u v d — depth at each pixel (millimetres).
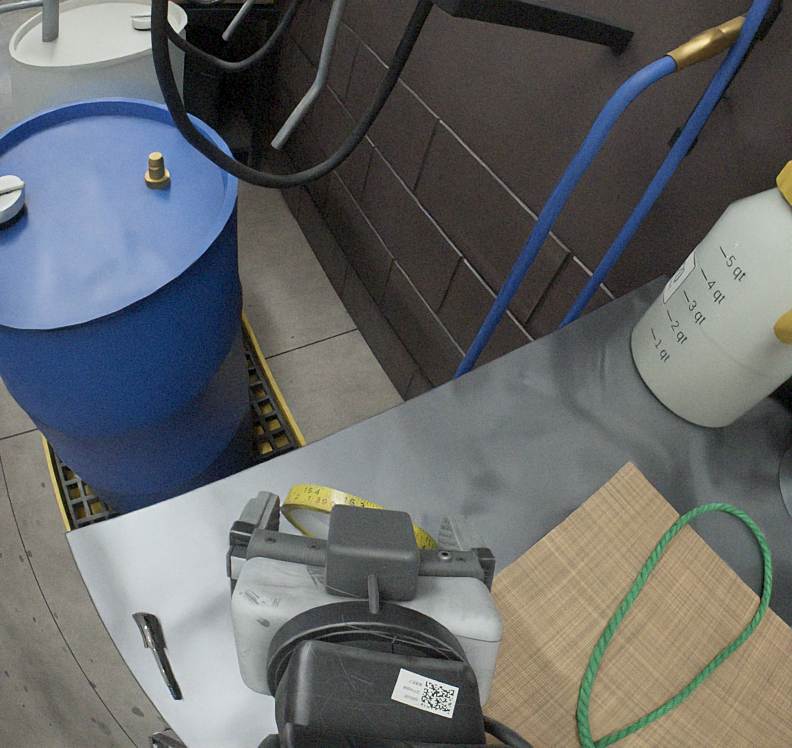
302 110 538
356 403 1222
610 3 616
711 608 296
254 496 243
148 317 400
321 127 1321
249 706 138
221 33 1481
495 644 129
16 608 258
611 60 636
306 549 147
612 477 367
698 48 399
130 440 462
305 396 1165
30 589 350
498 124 812
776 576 338
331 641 99
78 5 712
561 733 192
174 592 170
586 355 468
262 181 529
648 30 588
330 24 485
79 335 332
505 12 441
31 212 371
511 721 191
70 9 694
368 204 1188
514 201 818
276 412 1011
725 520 372
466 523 218
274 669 91
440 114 917
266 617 103
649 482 376
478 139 854
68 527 511
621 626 267
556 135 731
